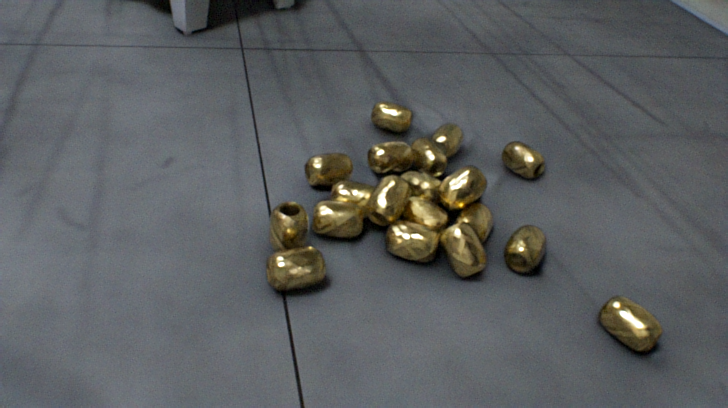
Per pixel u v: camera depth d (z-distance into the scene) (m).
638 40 1.458
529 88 1.162
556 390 0.606
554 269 0.751
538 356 0.638
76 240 0.686
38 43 1.051
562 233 0.812
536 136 1.015
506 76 1.192
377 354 0.613
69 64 1.006
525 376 0.615
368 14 1.364
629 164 0.981
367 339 0.626
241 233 0.730
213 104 0.963
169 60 1.063
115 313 0.612
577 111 1.110
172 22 1.193
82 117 0.886
